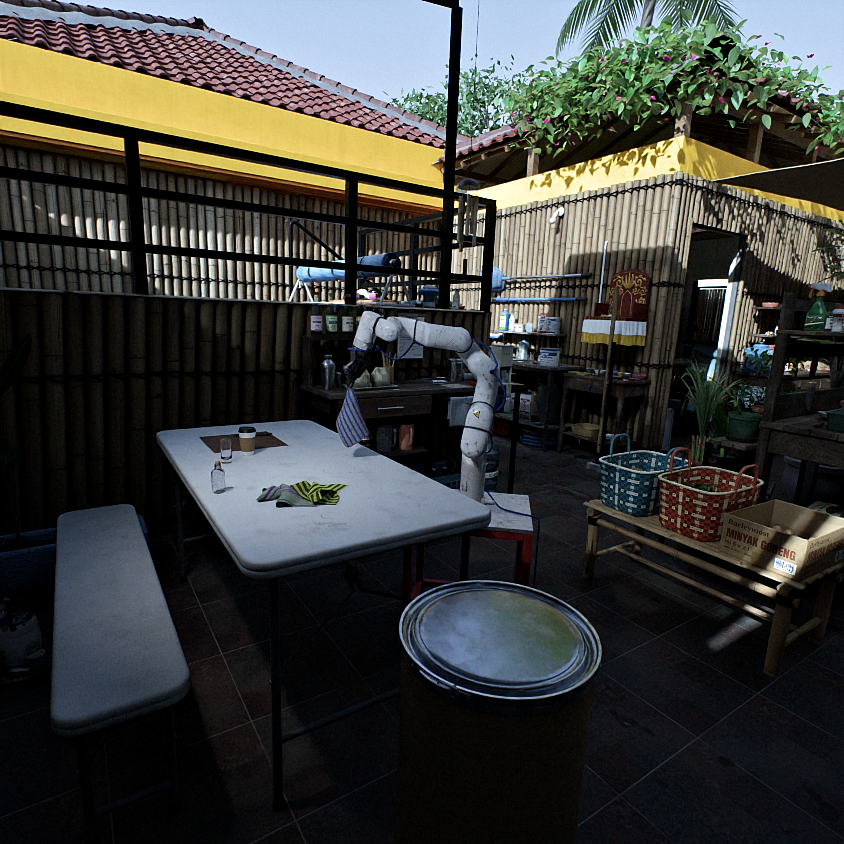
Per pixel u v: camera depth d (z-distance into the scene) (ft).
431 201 22.400
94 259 17.065
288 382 10.835
